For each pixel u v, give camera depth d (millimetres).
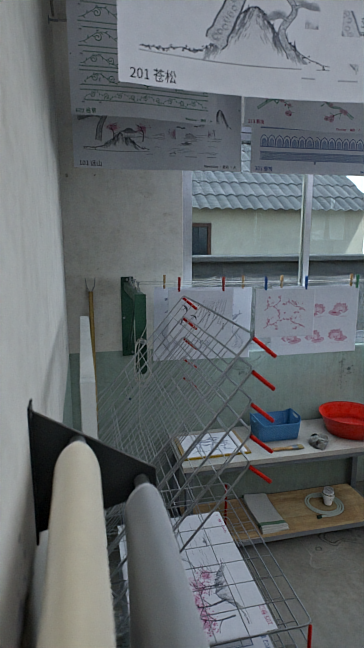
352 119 1836
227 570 1439
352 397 2921
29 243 780
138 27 858
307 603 2180
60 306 1740
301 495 2852
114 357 2506
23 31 836
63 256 2253
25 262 713
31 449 663
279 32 941
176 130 1956
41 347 912
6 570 450
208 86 929
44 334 993
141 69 875
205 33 902
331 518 2617
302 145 2092
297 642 1969
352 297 2591
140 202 2382
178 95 1647
